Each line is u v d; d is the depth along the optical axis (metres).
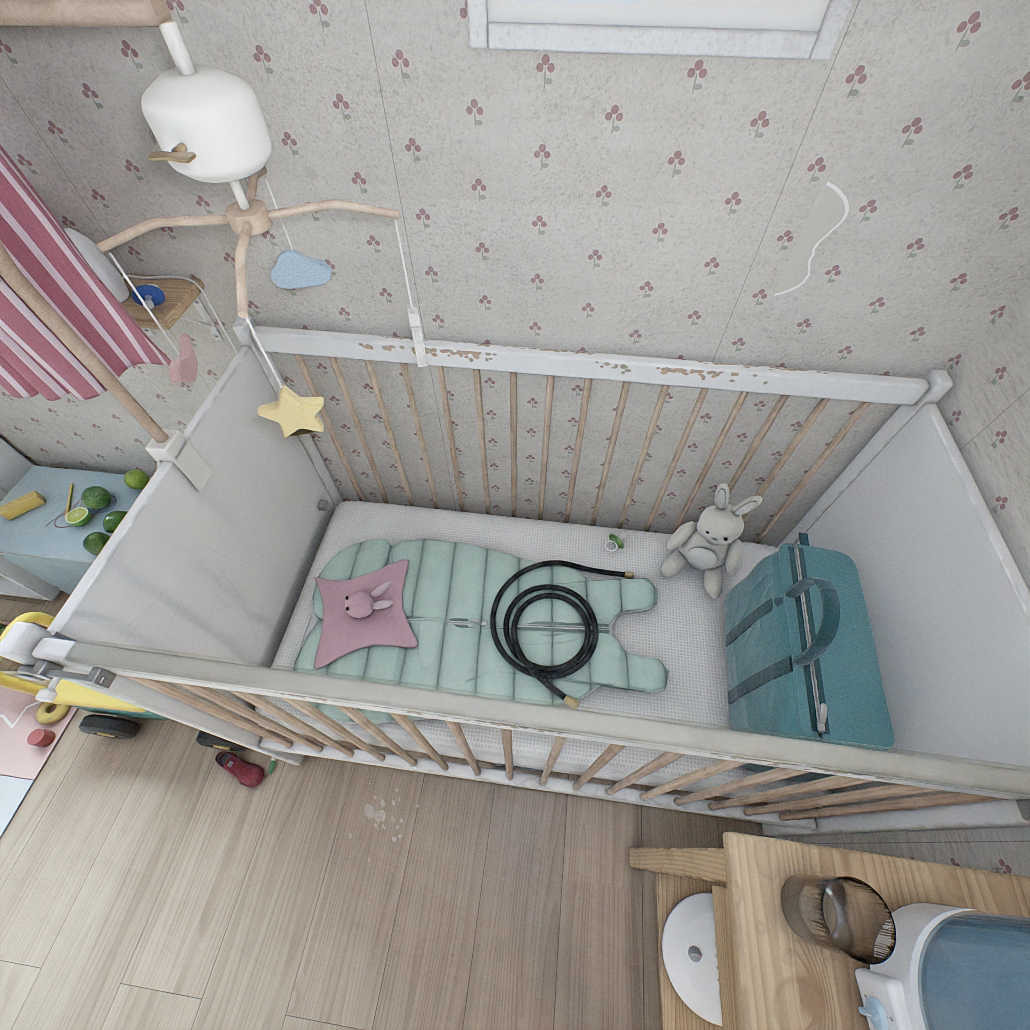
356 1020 1.048
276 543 1.090
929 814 0.736
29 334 0.680
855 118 0.585
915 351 0.819
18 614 1.568
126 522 0.707
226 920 1.142
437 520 1.278
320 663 1.028
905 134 0.591
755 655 0.902
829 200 0.656
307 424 0.491
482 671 1.024
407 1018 1.050
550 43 0.553
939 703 0.743
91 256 0.775
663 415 1.007
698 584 1.176
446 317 0.883
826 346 0.833
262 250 0.823
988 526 0.696
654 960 1.100
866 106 0.575
